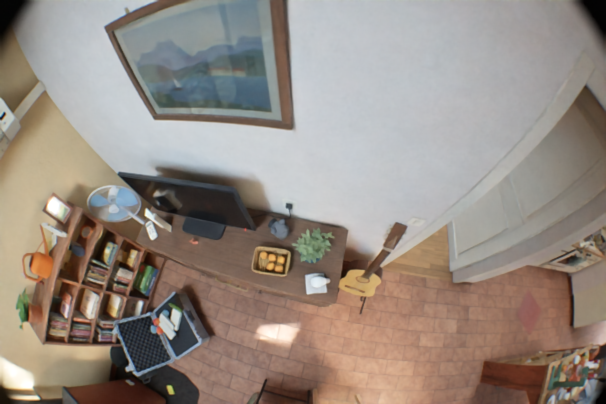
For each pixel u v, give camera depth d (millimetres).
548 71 220
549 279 1754
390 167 732
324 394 1464
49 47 318
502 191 1333
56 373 639
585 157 490
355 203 1014
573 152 588
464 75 362
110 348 1329
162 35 403
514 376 957
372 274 1387
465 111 443
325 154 762
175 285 1889
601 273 960
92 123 843
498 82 330
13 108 356
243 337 1697
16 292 486
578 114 488
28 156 584
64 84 550
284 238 1199
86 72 508
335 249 1201
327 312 1809
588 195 481
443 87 413
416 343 1639
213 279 1934
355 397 1423
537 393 598
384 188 851
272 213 1304
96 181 1239
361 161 747
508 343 1488
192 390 1420
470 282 1803
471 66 334
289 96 551
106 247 1290
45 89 554
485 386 1305
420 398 1374
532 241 964
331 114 597
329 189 962
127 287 1464
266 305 1836
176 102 644
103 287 1185
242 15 359
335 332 1726
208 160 974
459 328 1661
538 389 613
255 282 1115
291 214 1306
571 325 1320
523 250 1039
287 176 949
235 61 479
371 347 1651
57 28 256
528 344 1416
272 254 1141
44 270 677
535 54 213
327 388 1490
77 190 1066
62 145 850
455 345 1585
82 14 262
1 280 366
